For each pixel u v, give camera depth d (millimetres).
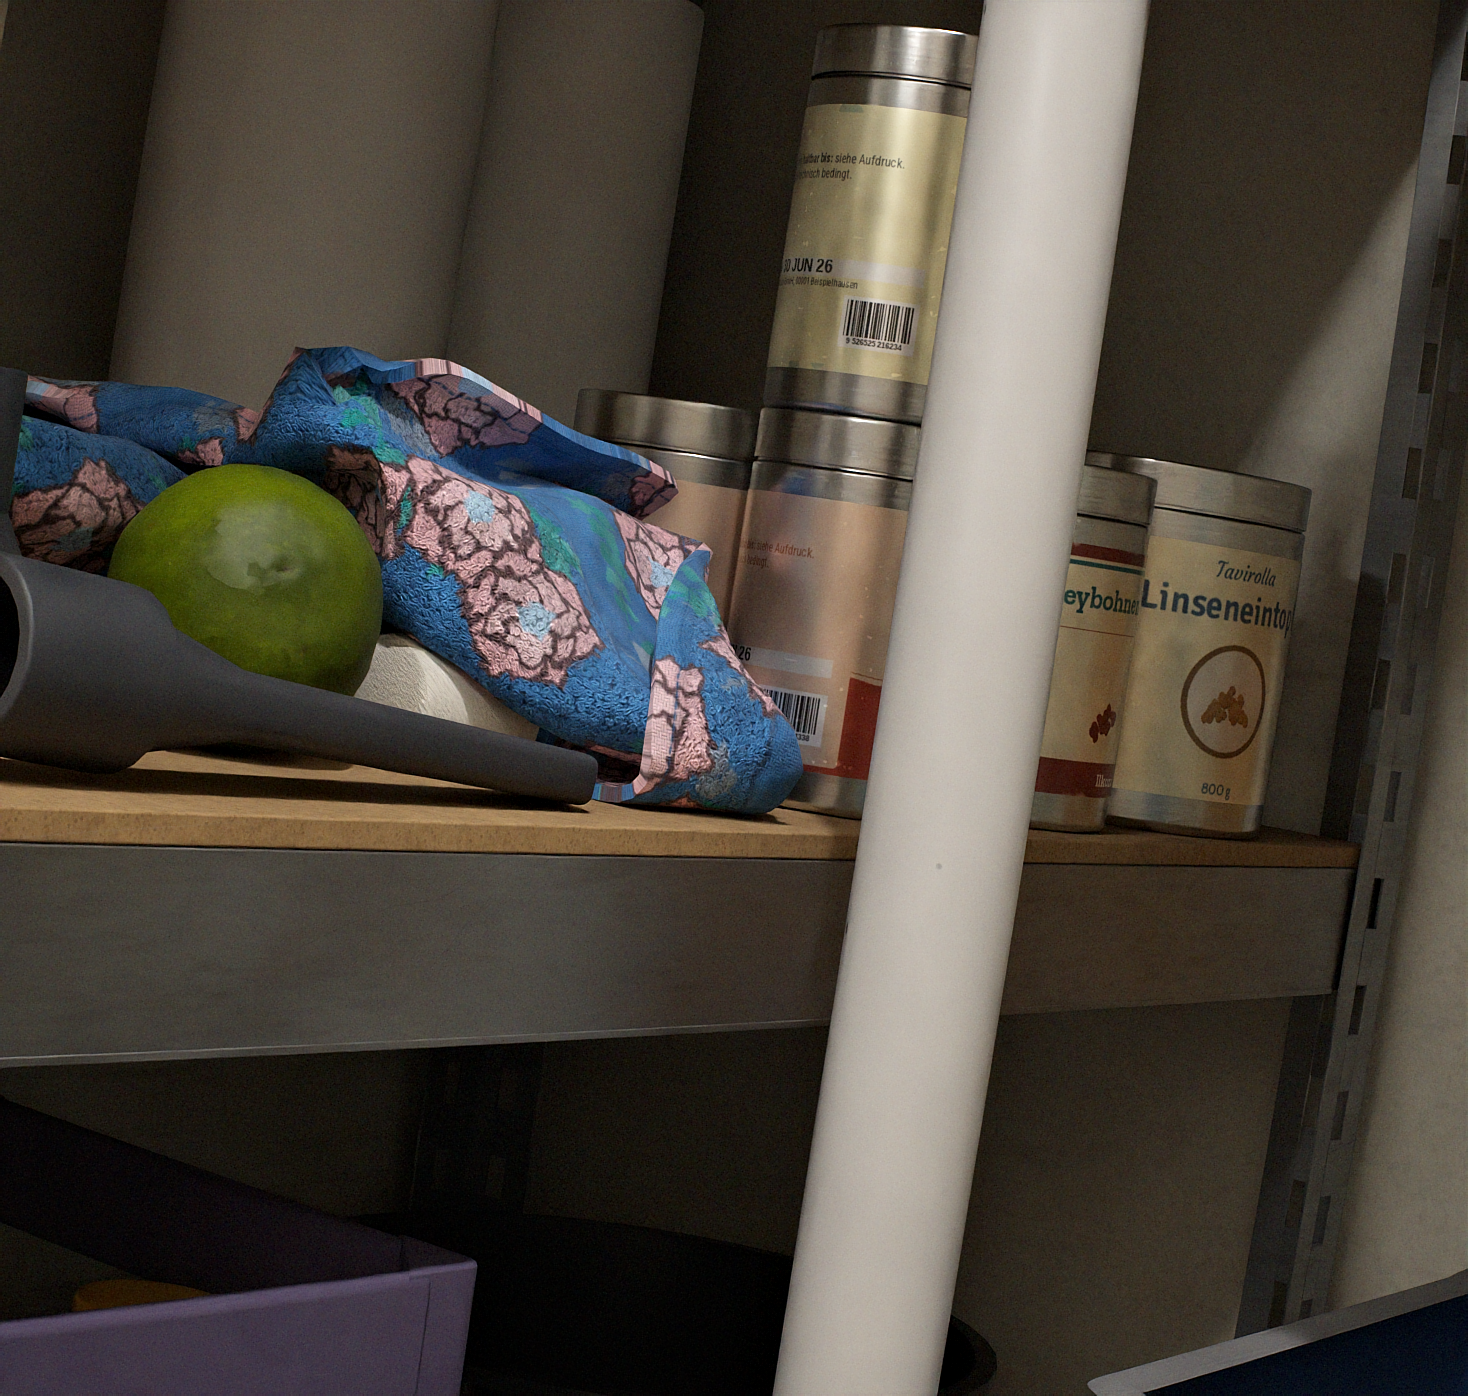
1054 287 745
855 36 893
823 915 839
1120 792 1027
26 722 636
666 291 1362
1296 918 1074
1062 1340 1224
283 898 671
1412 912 1150
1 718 631
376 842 694
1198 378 1212
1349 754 1146
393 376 828
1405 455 1139
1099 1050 1222
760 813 843
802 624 892
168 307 1018
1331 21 1186
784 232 1328
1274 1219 1153
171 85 1027
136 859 635
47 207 1127
